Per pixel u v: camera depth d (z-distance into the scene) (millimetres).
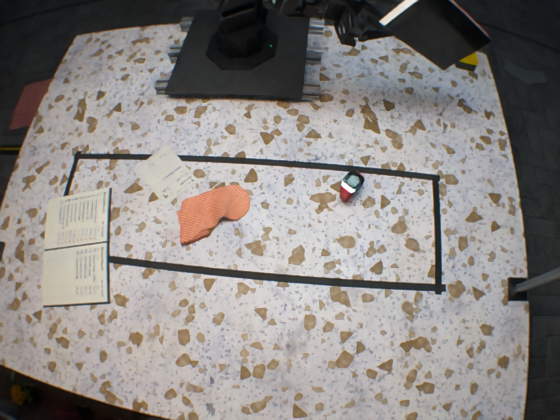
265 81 950
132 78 1021
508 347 767
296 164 918
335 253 845
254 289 816
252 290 816
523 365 750
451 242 855
